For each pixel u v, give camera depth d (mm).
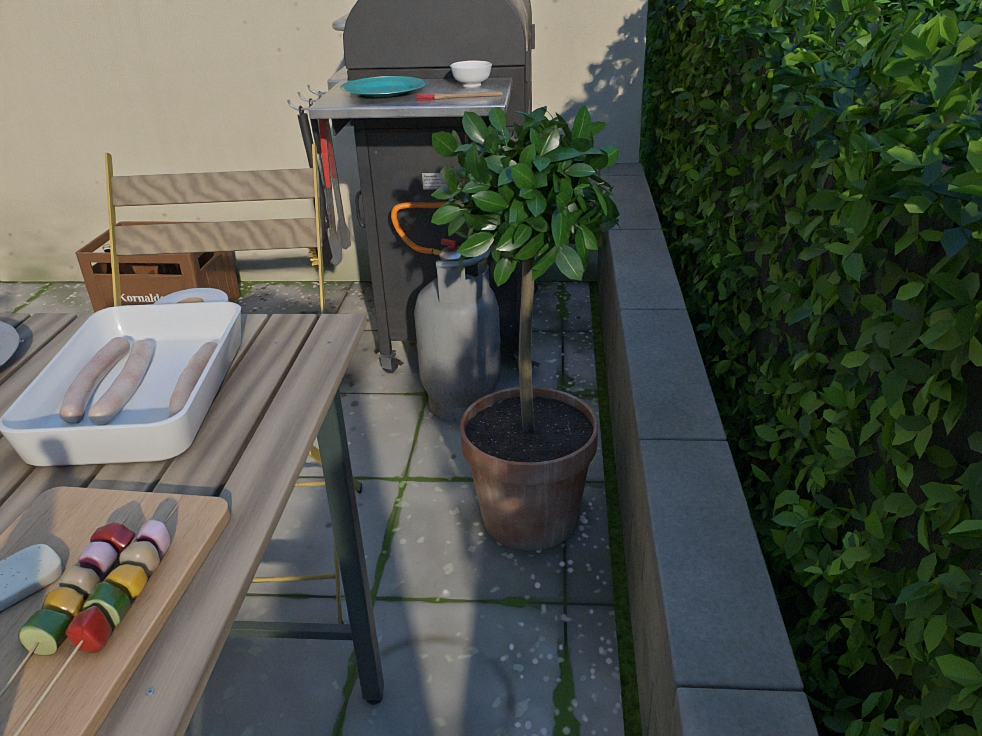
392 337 2453
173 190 1572
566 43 2606
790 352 1373
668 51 2628
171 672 633
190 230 1576
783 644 995
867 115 935
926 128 811
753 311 1730
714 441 1365
